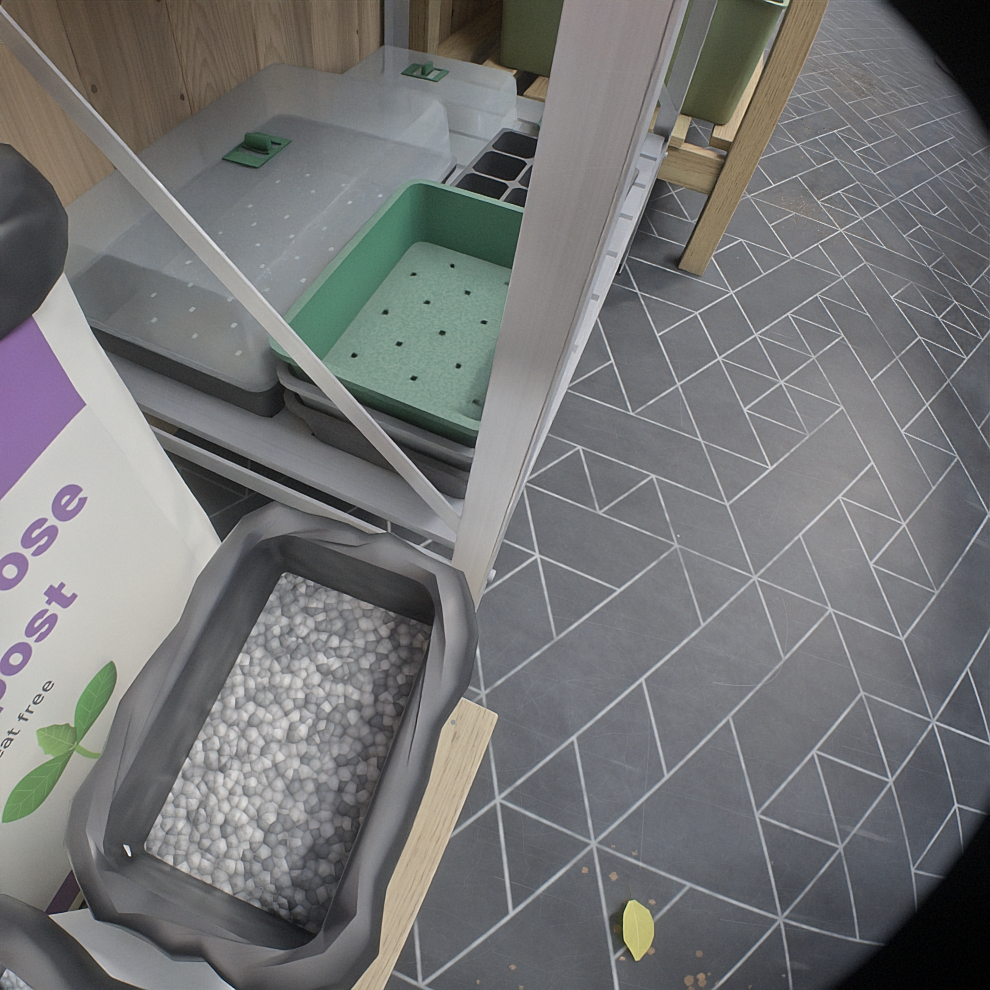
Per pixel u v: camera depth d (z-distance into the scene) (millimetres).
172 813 249
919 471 808
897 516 764
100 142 251
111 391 268
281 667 287
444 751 513
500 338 239
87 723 336
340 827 249
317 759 265
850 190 1243
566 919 511
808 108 1484
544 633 664
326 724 273
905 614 684
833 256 1088
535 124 811
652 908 515
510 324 230
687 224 1111
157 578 357
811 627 674
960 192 1320
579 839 550
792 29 667
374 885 195
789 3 660
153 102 536
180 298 578
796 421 849
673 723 613
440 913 512
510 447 294
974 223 1236
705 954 491
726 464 801
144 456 311
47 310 214
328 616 301
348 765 263
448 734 521
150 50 503
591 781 580
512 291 217
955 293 1060
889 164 1346
